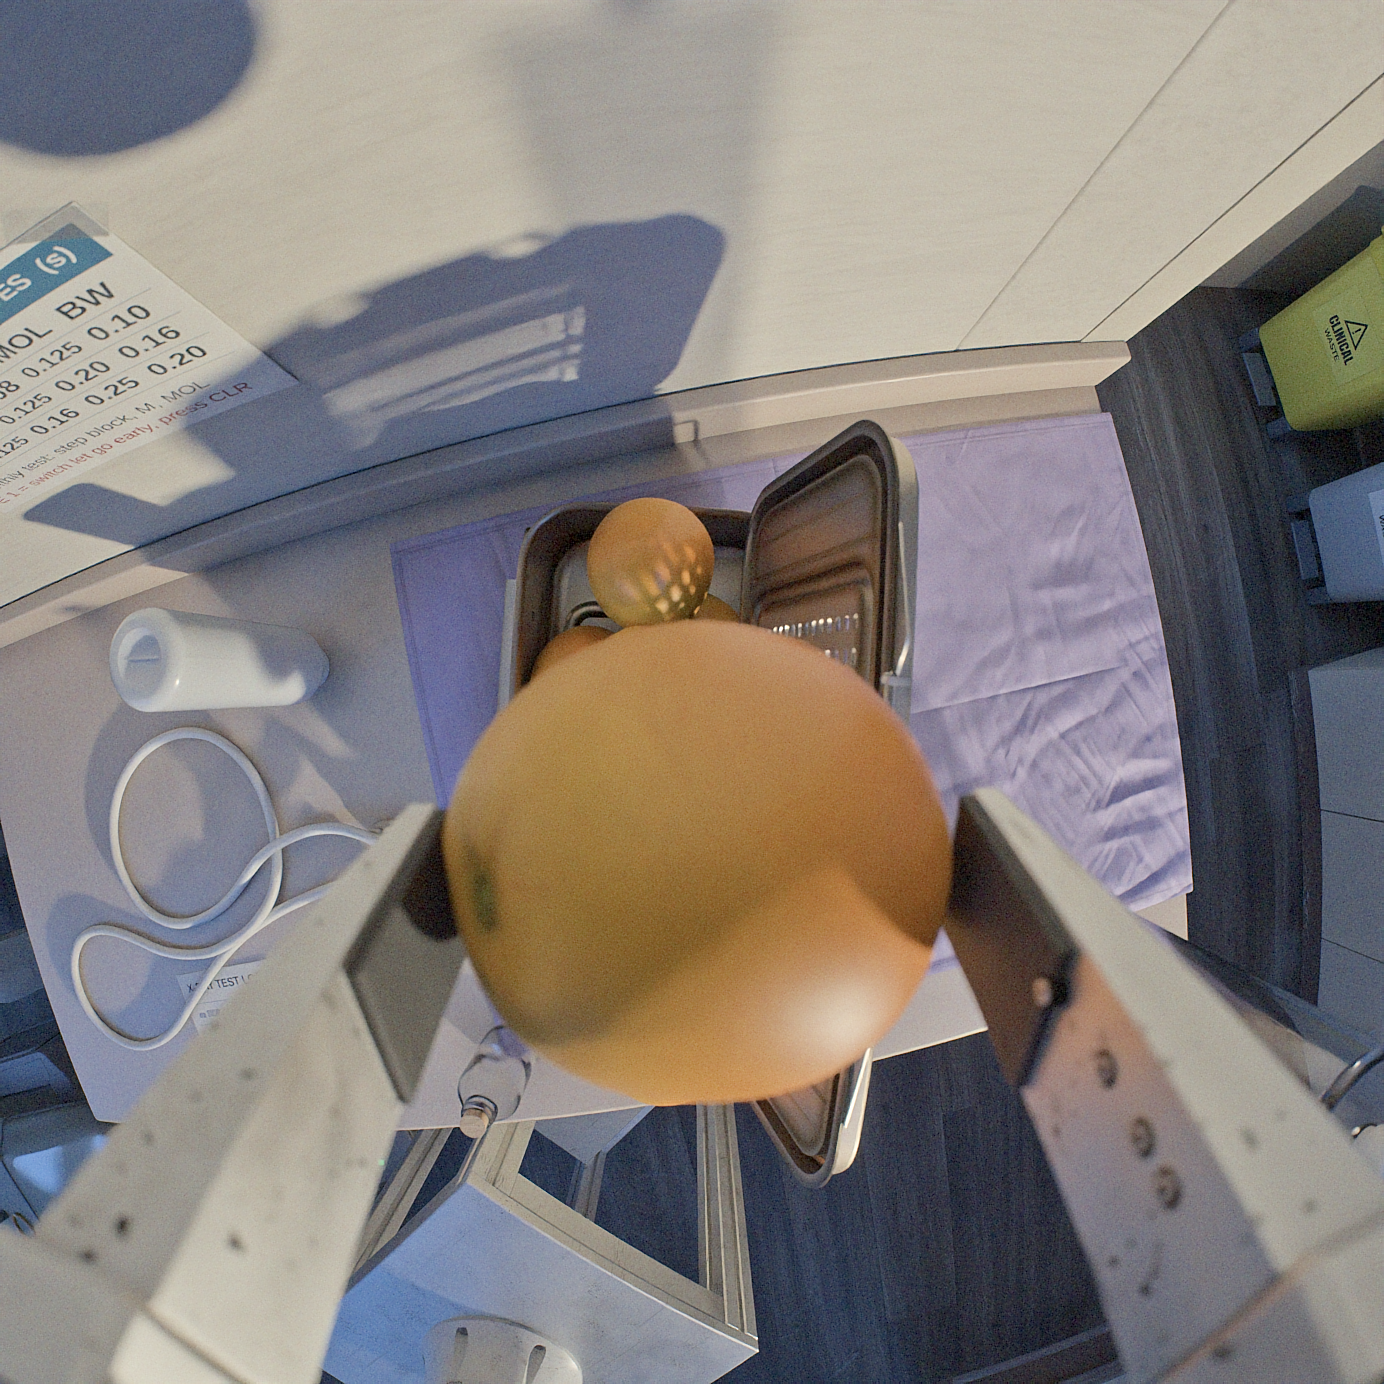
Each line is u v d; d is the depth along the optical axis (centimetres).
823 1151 24.1
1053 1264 132.1
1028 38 14.4
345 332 25.1
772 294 29.9
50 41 7.4
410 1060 7.2
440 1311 49.7
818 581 29.1
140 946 44.6
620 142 18.3
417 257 21.8
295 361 26.0
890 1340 132.7
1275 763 129.9
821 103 17.6
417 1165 86.3
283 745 44.8
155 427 26.5
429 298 24.6
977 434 44.0
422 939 8.0
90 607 43.7
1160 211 23.9
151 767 44.9
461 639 44.5
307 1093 5.3
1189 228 25.2
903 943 7.3
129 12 8.0
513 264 23.8
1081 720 44.3
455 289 24.4
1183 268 29.0
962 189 22.8
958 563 44.2
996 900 7.8
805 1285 132.5
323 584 44.6
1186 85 15.4
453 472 40.3
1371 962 102.5
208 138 13.0
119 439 26.1
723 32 14.2
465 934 8.0
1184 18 12.2
